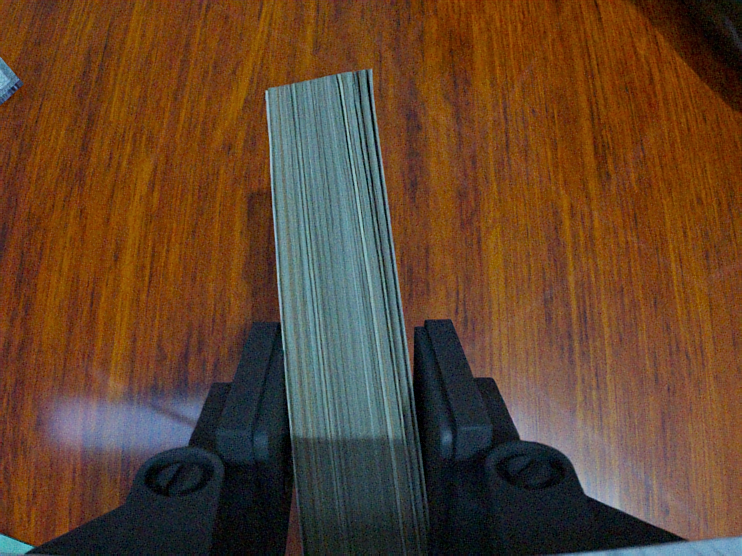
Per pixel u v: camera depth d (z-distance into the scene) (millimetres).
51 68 256
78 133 244
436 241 222
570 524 66
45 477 204
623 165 227
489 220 223
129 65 253
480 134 233
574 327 210
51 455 207
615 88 237
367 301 108
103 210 233
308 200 114
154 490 74
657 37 244
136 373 214
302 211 113
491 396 103
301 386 104
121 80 251
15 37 264
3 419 211
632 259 216
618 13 248
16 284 226
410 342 212
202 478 75
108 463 205
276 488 90
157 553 61
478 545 78
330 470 100
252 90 245
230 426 81
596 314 211
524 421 202
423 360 103
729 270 213
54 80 254
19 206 236
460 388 91
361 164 115
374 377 104
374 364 110
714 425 198
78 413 211
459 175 229
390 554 95
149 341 217
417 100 239
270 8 257
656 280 214
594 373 206
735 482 191
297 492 99
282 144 117
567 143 231
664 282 213
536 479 74
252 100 243
